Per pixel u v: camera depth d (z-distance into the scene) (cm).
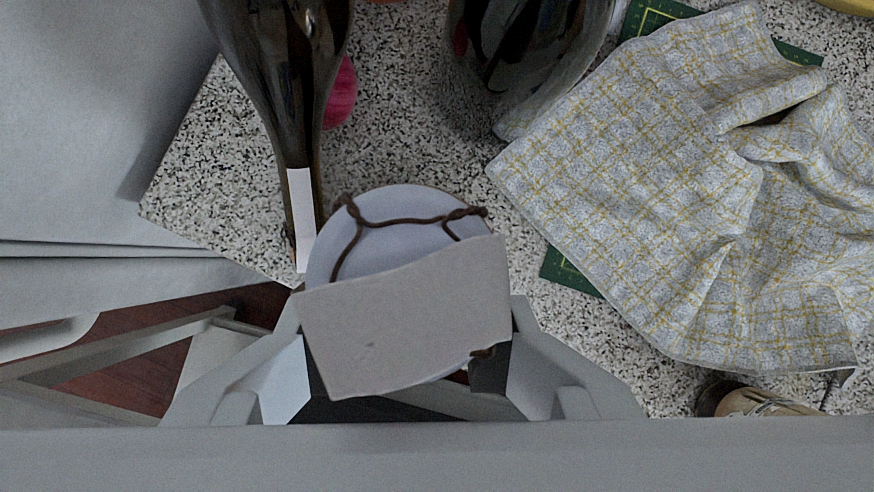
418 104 37.9
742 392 34.6
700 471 5.7
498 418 106.1
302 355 9.5
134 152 36.6
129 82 32.7
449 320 5.9
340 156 37.4
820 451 6.0
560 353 8.9
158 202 36.5
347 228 6.0
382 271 5.9
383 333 5.6
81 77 28.7
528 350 9.2
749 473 5.7
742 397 34.1
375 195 6.1
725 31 38.9
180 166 36.7
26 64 25.0
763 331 38.2
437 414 103.3
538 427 6.3
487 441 6.0
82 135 30.8
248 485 5.4
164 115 38.0
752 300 37.8
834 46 40.1
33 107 26.5
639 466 5.7
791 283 38.1
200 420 7.1
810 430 6.3
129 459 5.6
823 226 33.8
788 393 38.5
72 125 29.7
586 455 5.8
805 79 35.9
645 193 37.4
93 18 27.6
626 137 37.2
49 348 42.3
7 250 30.3
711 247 36.2
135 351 76.2
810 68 36.3
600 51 39.0
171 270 51.6
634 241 37.1
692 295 35.6
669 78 34.8
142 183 39.4
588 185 37.6
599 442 6.0
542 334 9.5
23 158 27.4
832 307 37.0
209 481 5.4
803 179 35.8
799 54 39.6
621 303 37.4
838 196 35.4
